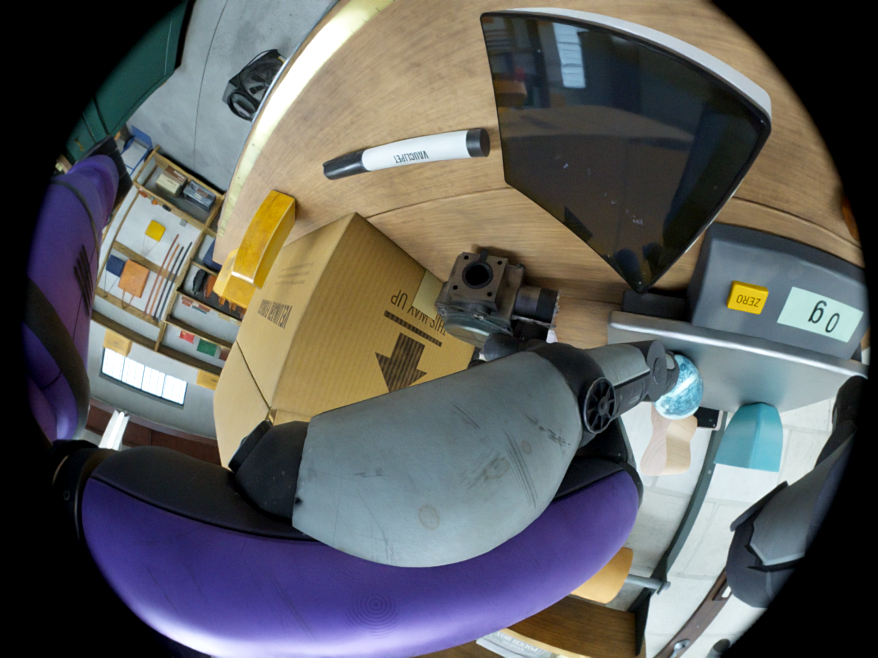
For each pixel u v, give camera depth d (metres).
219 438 0.280
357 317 0.270
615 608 0.304
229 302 2.363
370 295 0.278
